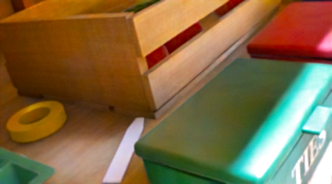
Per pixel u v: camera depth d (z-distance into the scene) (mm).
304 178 252
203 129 246
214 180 218
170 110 406
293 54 337
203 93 291
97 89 426
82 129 410
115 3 844
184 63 417
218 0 463
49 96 493
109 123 409
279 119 237
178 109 277
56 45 431
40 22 428
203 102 278
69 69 438
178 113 272
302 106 244
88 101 447
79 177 332
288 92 264
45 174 265
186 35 476
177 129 253
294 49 335
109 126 403
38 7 551
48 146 392
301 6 432
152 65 423
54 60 447
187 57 421
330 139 292
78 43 407
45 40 439
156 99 384
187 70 423
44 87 489
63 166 353
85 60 414
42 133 409
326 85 264
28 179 283
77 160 357
